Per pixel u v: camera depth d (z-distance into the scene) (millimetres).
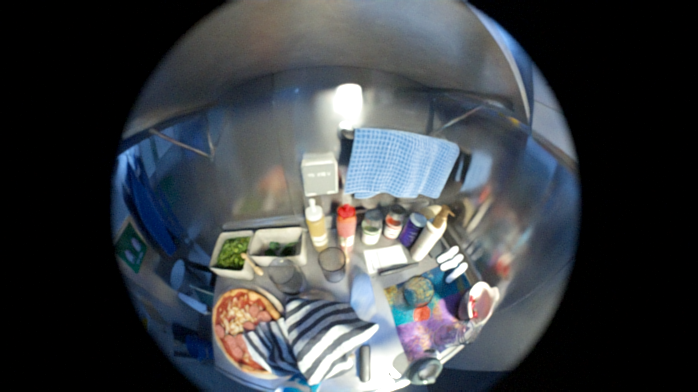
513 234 136
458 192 375
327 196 418
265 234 397
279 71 162
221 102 153
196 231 367
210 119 165
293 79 189
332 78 208
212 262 258
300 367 91
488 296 151
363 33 57
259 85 171
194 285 356
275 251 390
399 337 193
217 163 253
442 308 229
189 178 227
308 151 317
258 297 246
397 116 292
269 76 164
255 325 181
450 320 188
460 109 252
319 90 223
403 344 173
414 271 346
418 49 66
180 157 164
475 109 133
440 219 273
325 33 56
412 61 112
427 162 308
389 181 330
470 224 324
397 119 297
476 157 263
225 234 359
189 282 314
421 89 236
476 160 266
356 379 99
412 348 156
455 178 380
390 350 166
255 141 262
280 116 242
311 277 340
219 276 273
